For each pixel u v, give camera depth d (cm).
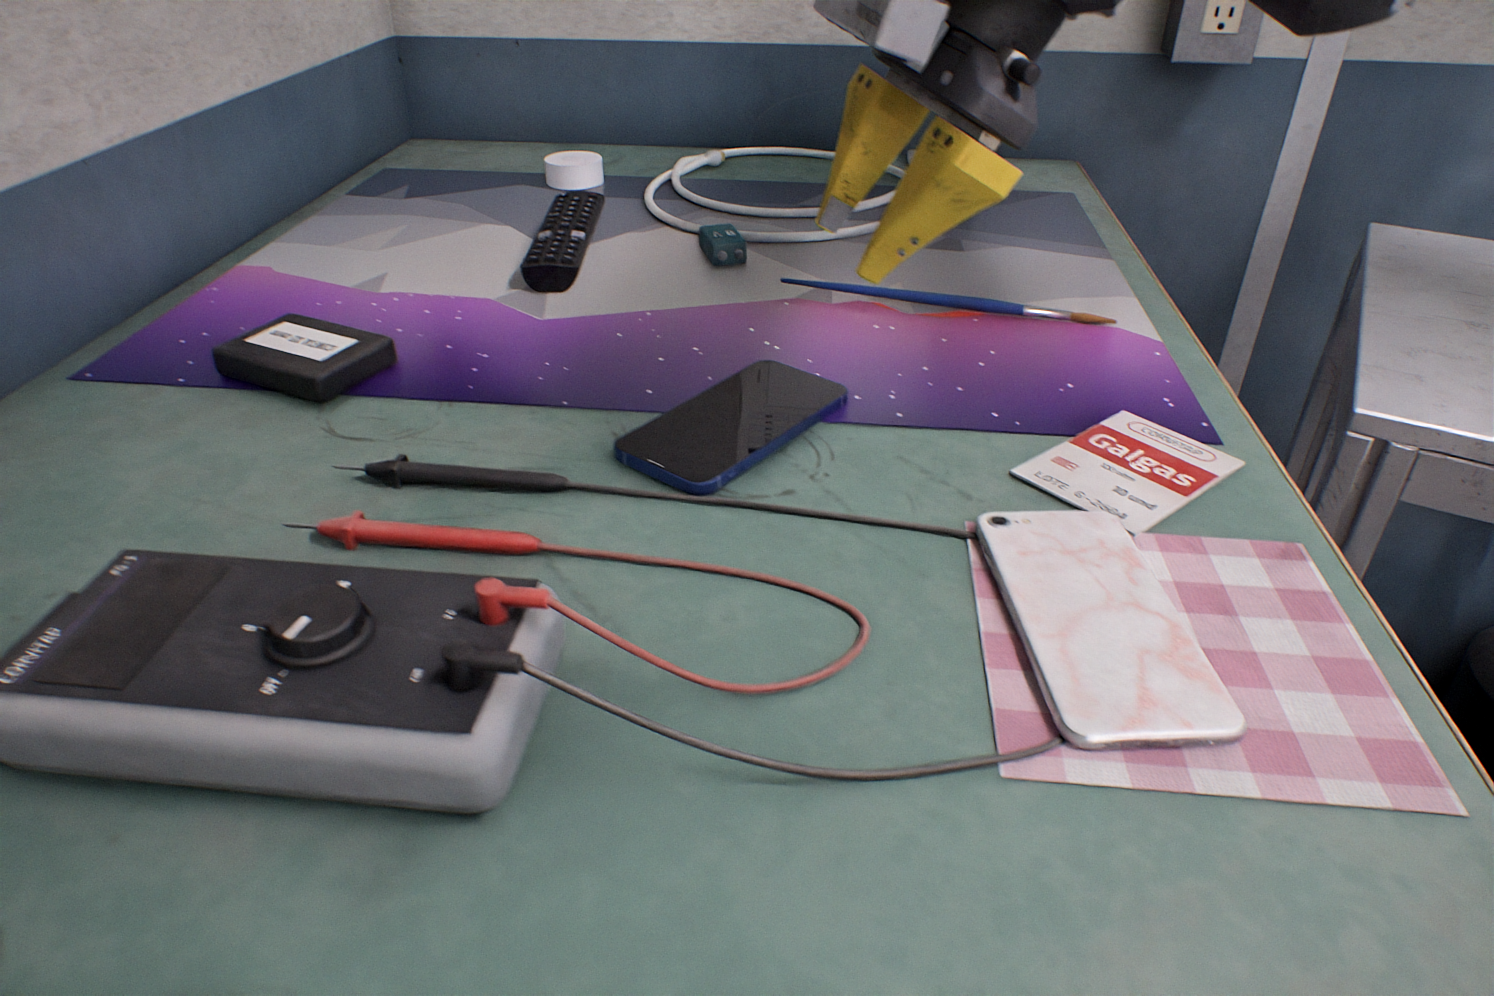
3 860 30.0
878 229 44.5
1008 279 71.0
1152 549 43.7
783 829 31.3
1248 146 97.7
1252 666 37.4
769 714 35.4
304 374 53.8
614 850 30.6
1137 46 94.0
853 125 49.1
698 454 48.8
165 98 67.8
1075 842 30.9
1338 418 66.6
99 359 59.3
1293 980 27.1
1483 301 72.5
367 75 95.7
